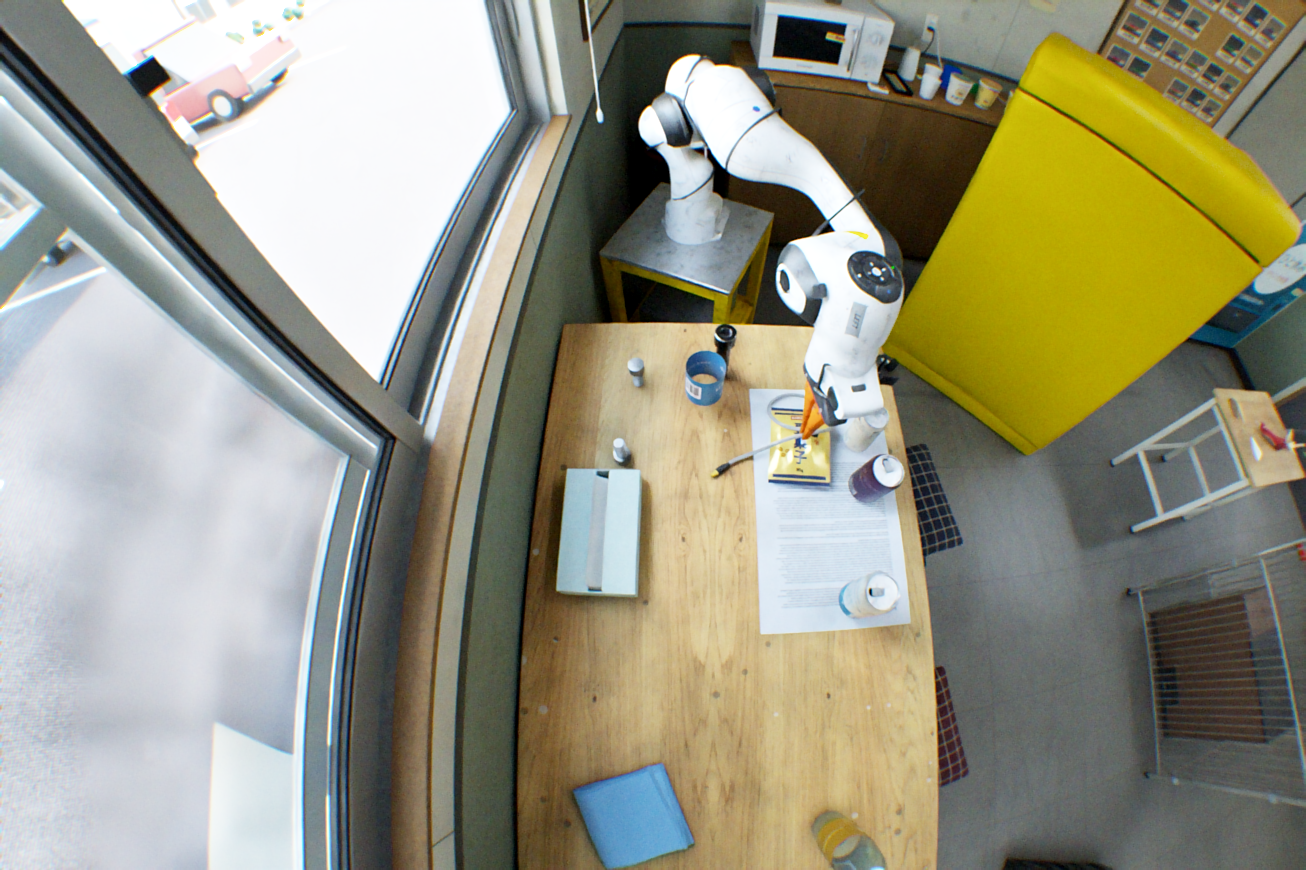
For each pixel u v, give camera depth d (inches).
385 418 16.75
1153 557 55.78
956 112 51.92
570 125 35.53
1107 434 66.33
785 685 25.90
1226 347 79.62
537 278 31.14
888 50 58.16
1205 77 42.15
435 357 22.47
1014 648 51.17
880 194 67.45
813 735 24.46
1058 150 32.24
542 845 20.88
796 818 22.07
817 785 23.01
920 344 64.72
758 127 20.68
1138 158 26.65
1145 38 41.26
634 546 27.76
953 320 57.42
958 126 53.55
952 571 56.32
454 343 22.87
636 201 87.71
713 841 21.45
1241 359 74.84
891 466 27.59
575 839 21.22
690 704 25.38
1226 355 79.21
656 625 27.50
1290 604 48.62
